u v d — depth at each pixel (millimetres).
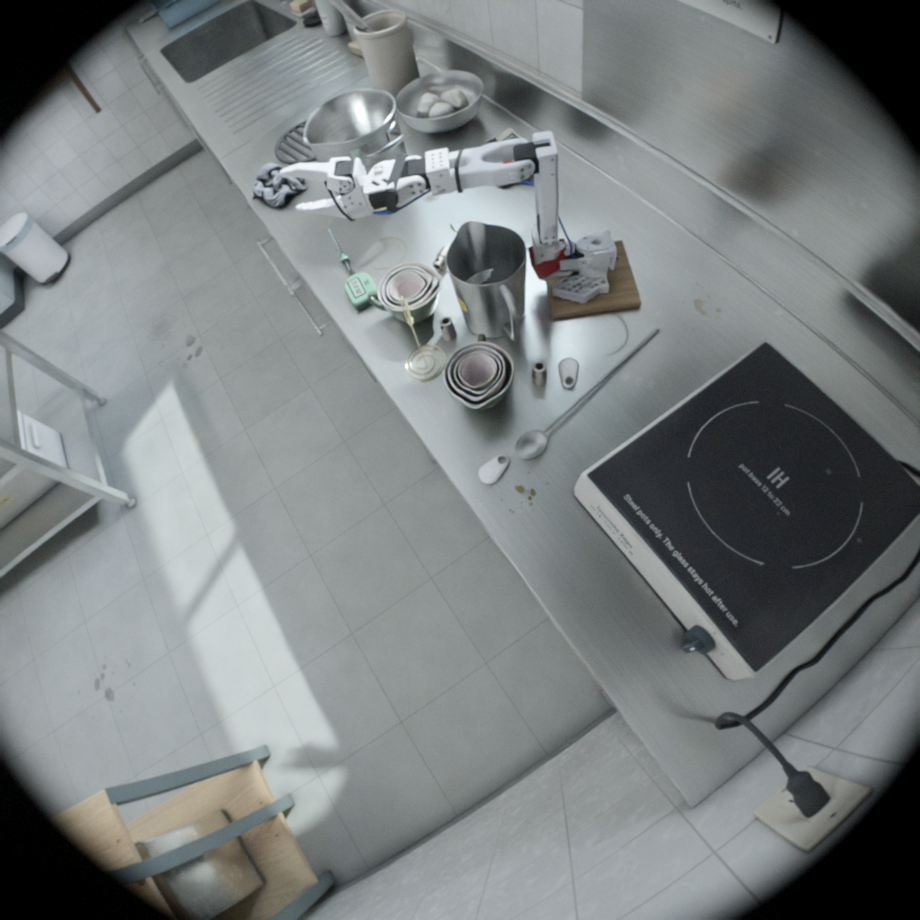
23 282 2578
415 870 943
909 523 497
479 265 759
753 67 509
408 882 882
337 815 1265
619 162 818
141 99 2315
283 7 1495
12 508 1627
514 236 680
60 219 2522
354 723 1359
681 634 555
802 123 506
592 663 561
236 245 2275
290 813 1284
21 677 1584
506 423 702
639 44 627
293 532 1629
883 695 399
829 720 442
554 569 611
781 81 490
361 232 913
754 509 537
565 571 608
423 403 740
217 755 1379
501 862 699
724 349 689
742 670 484
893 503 508
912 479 513
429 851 1035
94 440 1764
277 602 1542
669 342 708
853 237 543
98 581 1686
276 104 1182
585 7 655
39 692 1550
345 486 1663
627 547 580
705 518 544
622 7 602
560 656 1340
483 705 1323
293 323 2000
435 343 780
